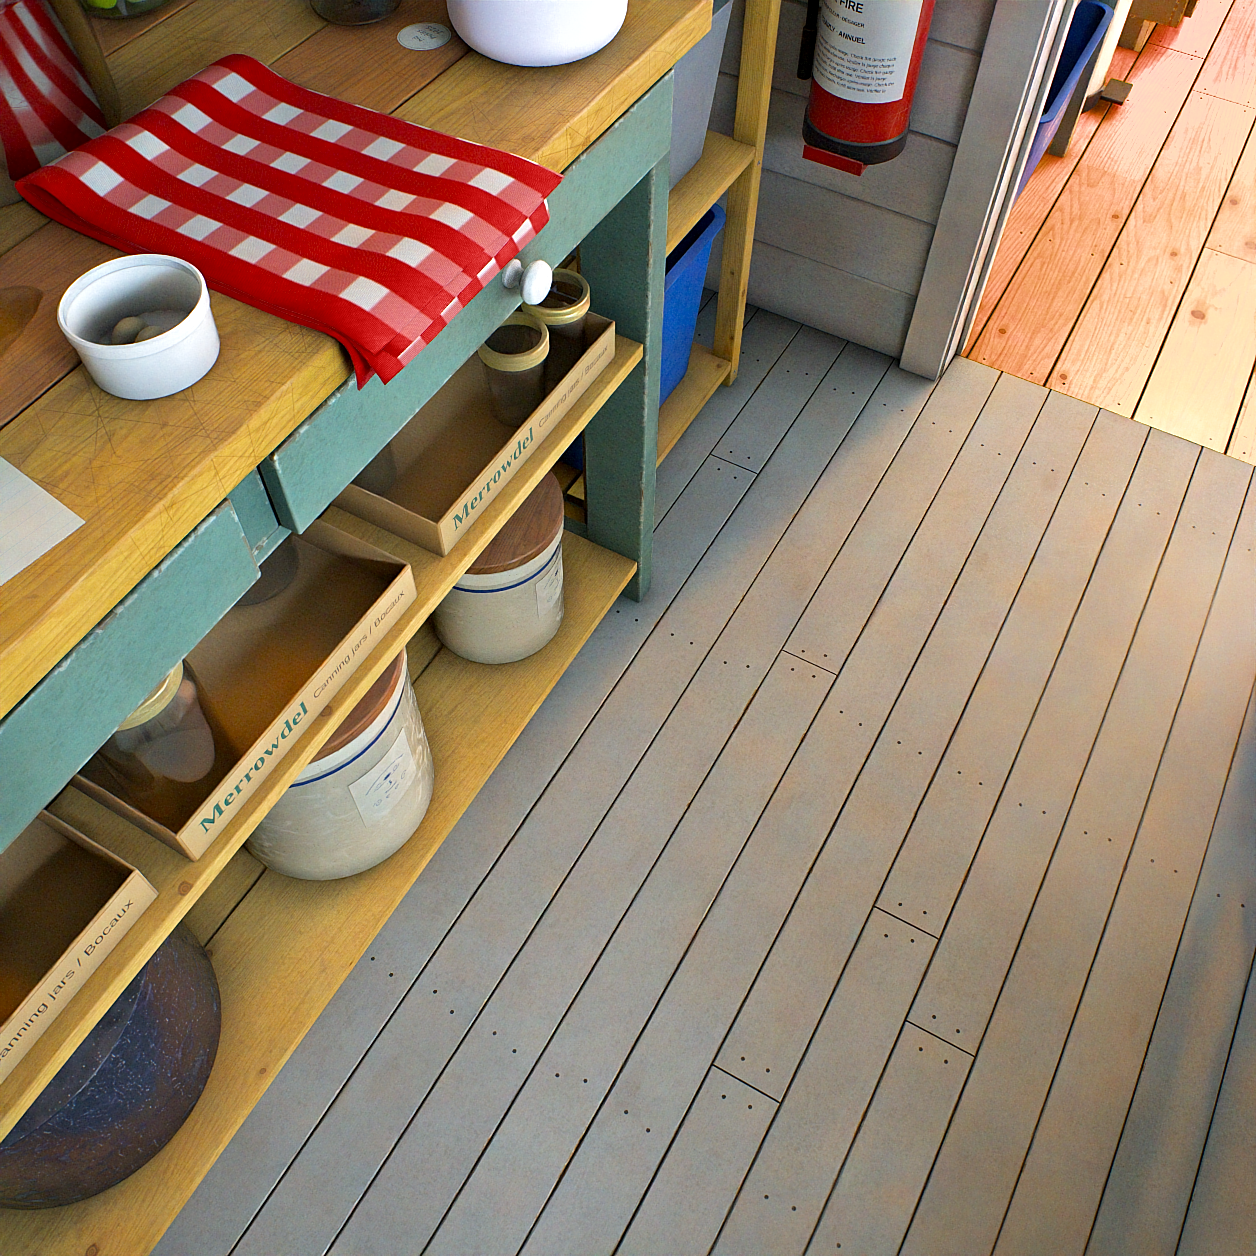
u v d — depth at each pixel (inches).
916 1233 47.50
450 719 57.16
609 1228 47.54
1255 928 55.31
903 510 70.64
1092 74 86.91
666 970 53.94
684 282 64.48
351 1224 47.48
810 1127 49.95
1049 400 76.42
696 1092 50.90
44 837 36.18
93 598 24.13
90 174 30.49
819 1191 48.44
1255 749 61.12
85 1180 42.37
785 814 58.68
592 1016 52.66
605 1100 50.55
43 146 30.44
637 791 59.34
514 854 57.25
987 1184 48.61
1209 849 57.73
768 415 75.24
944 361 76.46
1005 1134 49.80
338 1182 48.42
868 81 57.85
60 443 25.85
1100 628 65.65
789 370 77.76
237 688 39.49
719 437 74.05
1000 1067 51.46
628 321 49.49
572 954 54.34
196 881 35.54
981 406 76.02
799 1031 52.34
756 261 78.37
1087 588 67.32
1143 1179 48.73
